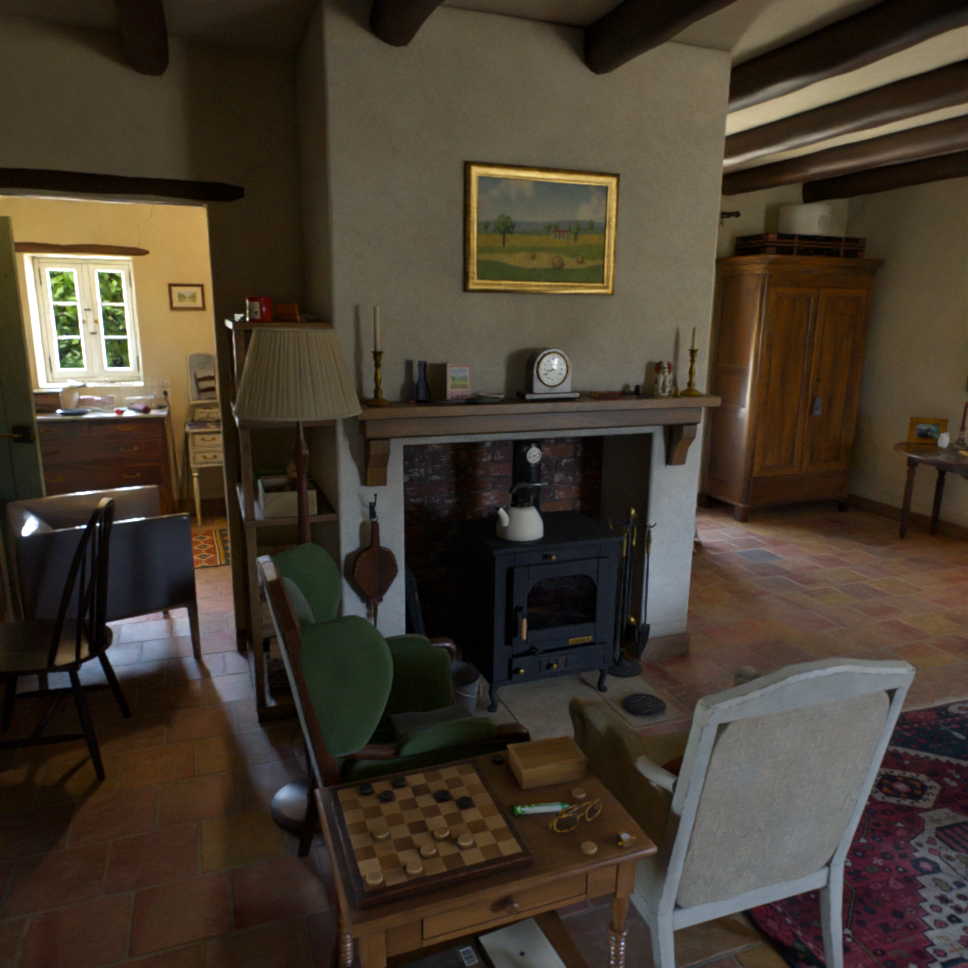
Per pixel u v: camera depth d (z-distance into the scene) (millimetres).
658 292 3240
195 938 2012
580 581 3419
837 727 1641
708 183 3209
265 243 3339
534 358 2980
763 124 4337
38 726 2700
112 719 3068
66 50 2934
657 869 1716
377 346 2770
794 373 5937
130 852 2325
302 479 2287
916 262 5875
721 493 6265
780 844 1770
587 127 2967
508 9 2725
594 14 2761
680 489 3509
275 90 3220
